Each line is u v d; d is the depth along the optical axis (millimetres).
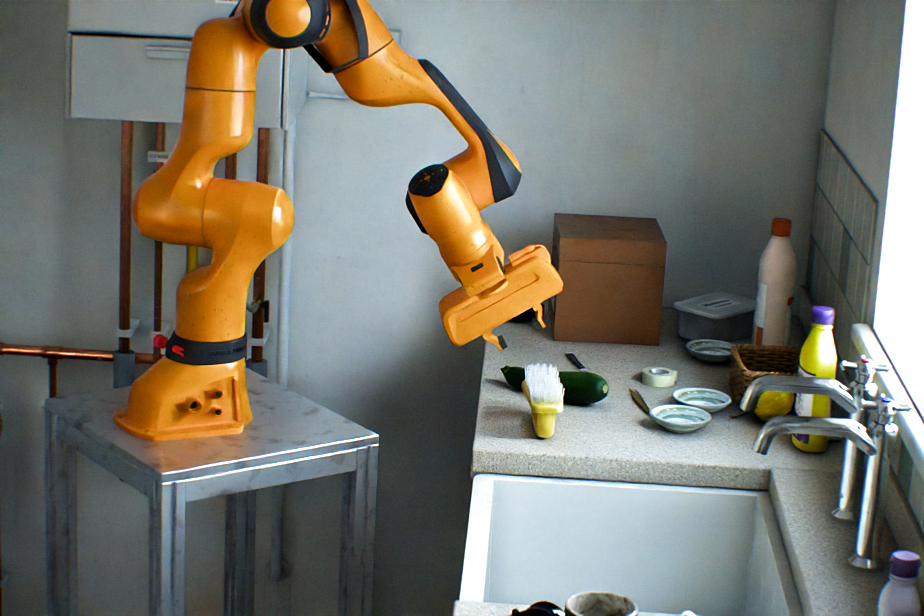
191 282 3139
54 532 3311
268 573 4085
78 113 3551
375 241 3897
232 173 3818
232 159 3811
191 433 3131
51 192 3900
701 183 3837
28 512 4081
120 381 3896
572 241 3578
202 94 3069
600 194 3852
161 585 3019
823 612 2497
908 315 3117
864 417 2775
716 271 3881
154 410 3123
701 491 3019
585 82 3796
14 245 3932
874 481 2610
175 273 3932
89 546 4095
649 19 3758
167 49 3493
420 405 3981
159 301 3865
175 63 3519
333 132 3844
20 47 3826
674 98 3796
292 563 4083
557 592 3067
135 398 3155
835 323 3467
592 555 3049
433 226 3119
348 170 3862
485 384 3351
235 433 3163
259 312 3857
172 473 2981
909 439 2628
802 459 3064
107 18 3503
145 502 4063
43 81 3842
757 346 3416
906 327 3122
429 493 4029
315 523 4057
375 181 3865
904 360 2955
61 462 3280
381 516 4046
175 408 3132
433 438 3997
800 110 3790
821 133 3771
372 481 3213
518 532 3046
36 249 3932
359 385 3975
